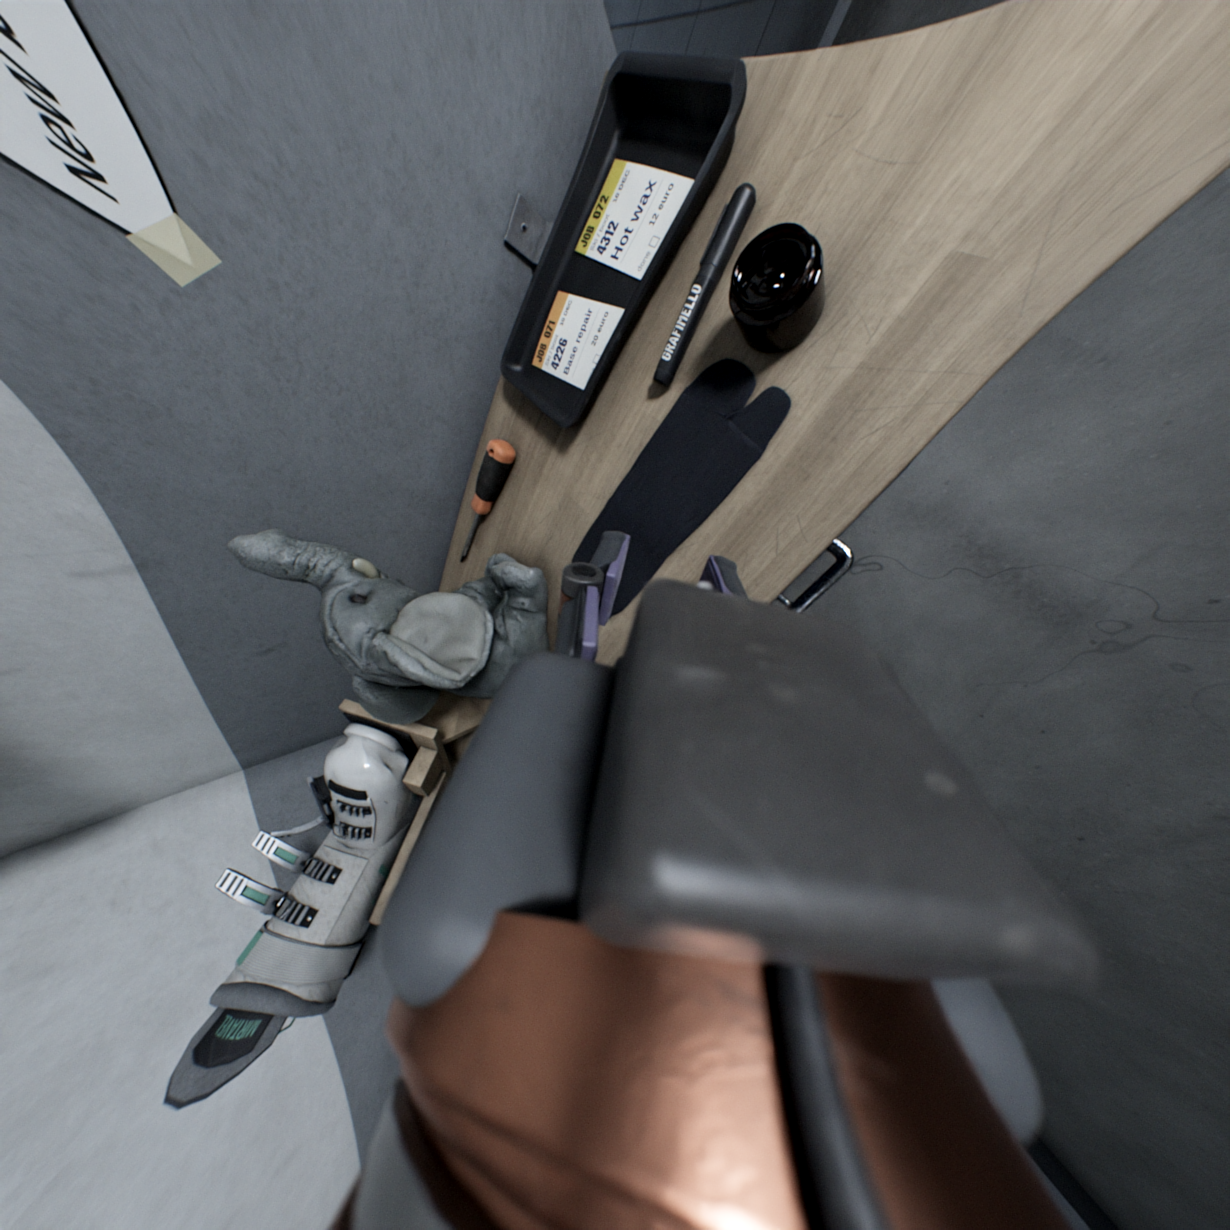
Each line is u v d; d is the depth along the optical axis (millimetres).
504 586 337
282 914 320
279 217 185
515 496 385
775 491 217
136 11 144
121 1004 336
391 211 213
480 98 200
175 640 324
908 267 147
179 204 165
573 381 295
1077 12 115
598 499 311
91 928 355
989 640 711
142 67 148
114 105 148
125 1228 290
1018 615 668
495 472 364
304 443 293
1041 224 121
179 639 326
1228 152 105
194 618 325
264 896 331
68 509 212
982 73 125
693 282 216
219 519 283
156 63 149
